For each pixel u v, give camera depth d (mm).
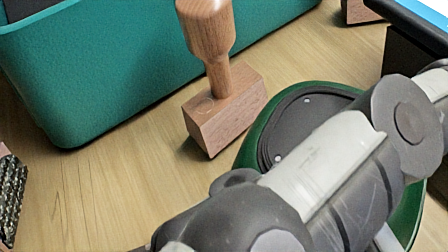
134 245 243
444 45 234
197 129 267
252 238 64
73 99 270
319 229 72
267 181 80
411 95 98
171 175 275
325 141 85
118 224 254
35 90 253
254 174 141
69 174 284
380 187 83
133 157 289
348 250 77
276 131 214
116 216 258
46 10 237
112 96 288
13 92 351
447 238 228
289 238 67
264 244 64
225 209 69
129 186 272
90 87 273
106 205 264
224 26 232
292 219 70
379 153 85
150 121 312
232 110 276
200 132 264
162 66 303
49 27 238
